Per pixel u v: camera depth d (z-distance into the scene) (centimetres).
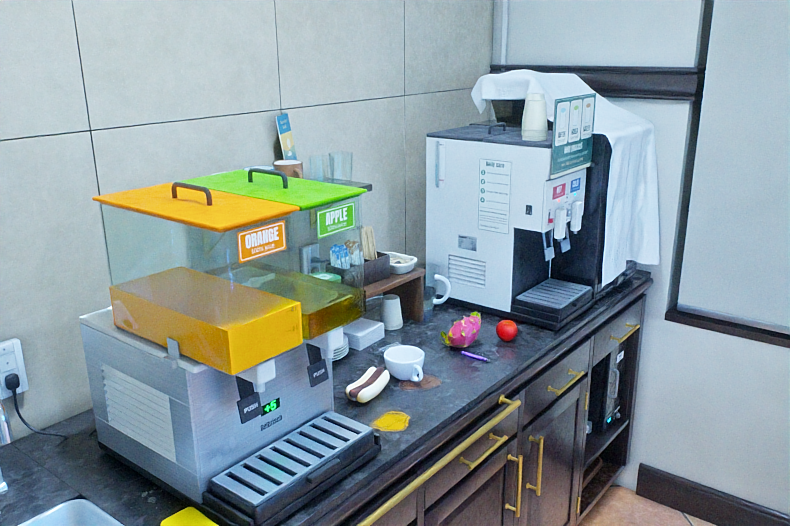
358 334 200.0
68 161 156.1
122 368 136.2
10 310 152.2
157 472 137.7
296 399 145.4
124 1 159.5
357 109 226.6
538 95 208.9
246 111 191.9
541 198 202.2
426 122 256.8
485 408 175.6
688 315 261.5
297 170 187.5
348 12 215.5
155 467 137.7
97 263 165.9
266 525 125.1
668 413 273.9
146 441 138.0
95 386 145.5
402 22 236.1
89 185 160.9
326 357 150.4
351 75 221.5
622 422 277.1
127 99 164.3
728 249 243.4
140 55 164.9
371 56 227.2
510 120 240.0
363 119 229.7
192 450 127.1
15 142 146.7
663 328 266.7
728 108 232.5
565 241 221.5
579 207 215.2
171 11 169.0
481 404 174.6
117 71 161.2
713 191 241.8
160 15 167.0
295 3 198.5
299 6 199.8
